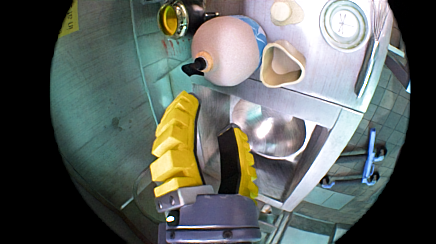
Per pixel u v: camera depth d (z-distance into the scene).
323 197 1.590
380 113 0.880
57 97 0.226
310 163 0.426
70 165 0.253
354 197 1.318
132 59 0.418
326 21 0.231
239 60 0.242
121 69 0.393
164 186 0.066
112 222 0.287
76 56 0.258
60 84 0.230
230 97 0.789
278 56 0.318
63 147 0.246
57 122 0.230
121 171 0.453
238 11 0.319
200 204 0.059
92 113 0.334
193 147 0.089
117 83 0.393
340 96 0.285
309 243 1.548
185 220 0.053
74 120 0.282
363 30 0.197
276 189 0.640
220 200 0.061
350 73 0.254
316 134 0.523
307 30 0.267
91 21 0.266
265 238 1.733
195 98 0.123
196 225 0.050
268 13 0.290
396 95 0.746
